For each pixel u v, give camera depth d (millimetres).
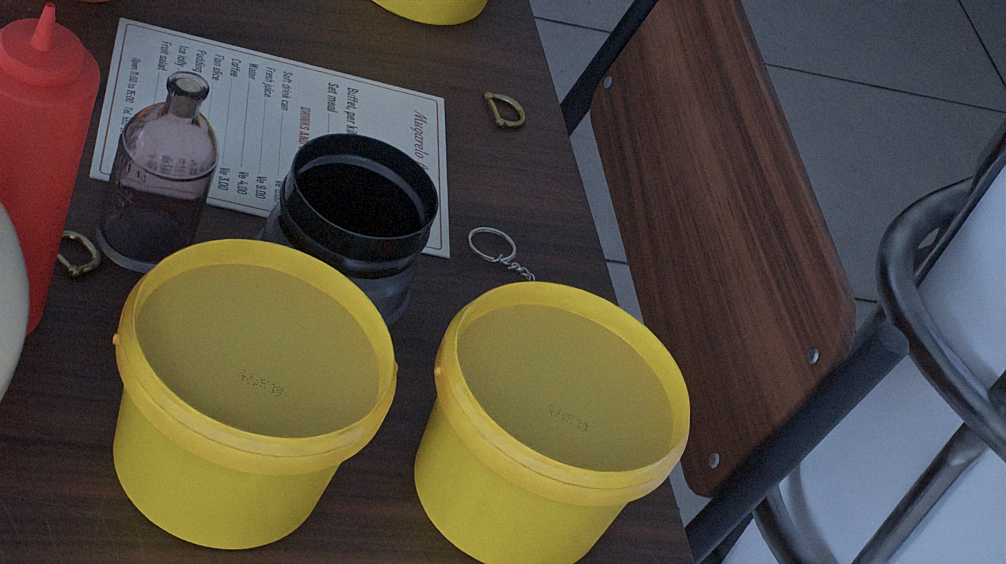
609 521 852
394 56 1136
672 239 1171
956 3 3139
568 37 2625
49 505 797
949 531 1169
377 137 1067
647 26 1282
